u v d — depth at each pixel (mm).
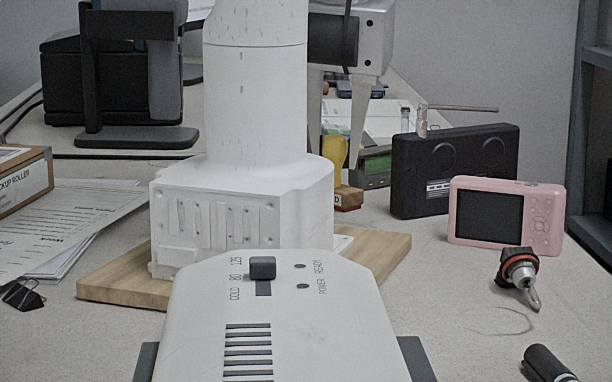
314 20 877
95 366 620
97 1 1202
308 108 952
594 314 711
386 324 540
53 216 909
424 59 2240
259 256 574
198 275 597
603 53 2092
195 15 1893
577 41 2236
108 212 923
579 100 2242
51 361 627
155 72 1240
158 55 1234
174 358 486
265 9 697
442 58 2242
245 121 718
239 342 480
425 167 933
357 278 598
